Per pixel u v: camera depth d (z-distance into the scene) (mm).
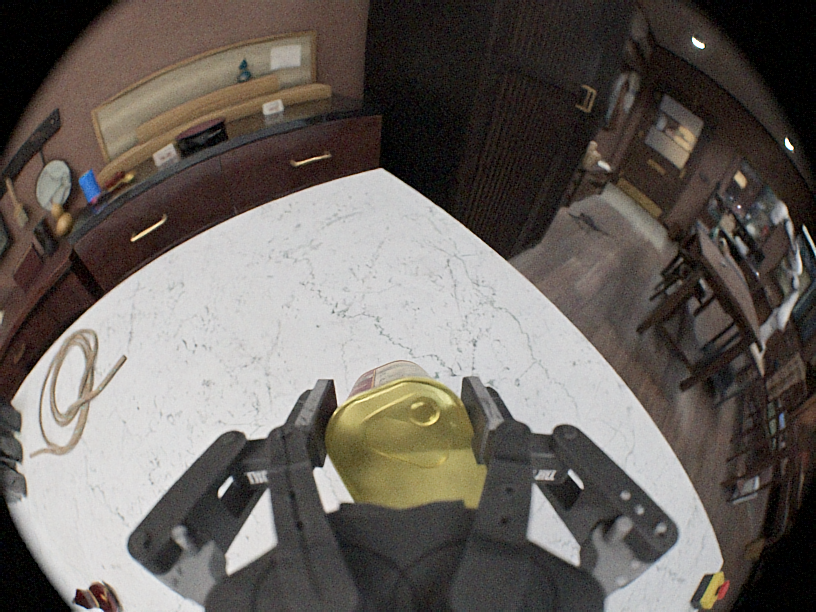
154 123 390
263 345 306
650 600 115
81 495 122
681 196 2163
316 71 649
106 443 187
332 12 457
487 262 425
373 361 311
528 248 1543
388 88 710
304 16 428
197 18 219
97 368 238
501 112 578
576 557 191
